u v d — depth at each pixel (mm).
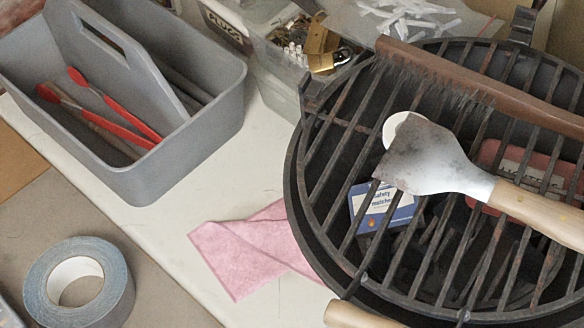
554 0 1153
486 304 778
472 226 717
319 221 795
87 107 1302
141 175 1107
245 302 1072
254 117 1266
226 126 1206
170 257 1123
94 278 1132
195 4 1437
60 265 1094
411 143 756
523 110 765
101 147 1249
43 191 1231
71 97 1299
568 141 849
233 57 1184
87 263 1109
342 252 711
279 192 1176
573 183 736
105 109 1296
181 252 1127
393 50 818
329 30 1115
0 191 1238
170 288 1113
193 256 1121
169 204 1178
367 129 796
